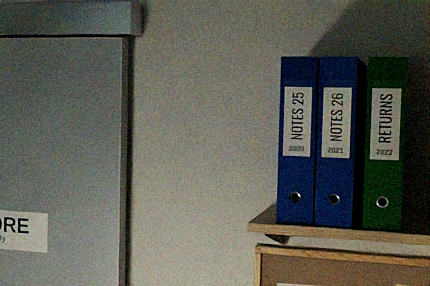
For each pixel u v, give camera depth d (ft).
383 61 4.178
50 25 5.425
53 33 5.423
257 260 5.268
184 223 5.474
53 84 5.513
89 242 5.501
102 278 5.487
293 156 4.354
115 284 5.460
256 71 5.258
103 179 5.441
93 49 5.406
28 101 5.580
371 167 4.228
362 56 5.043
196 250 5.459
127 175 5.583
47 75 5.523
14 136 5.631
